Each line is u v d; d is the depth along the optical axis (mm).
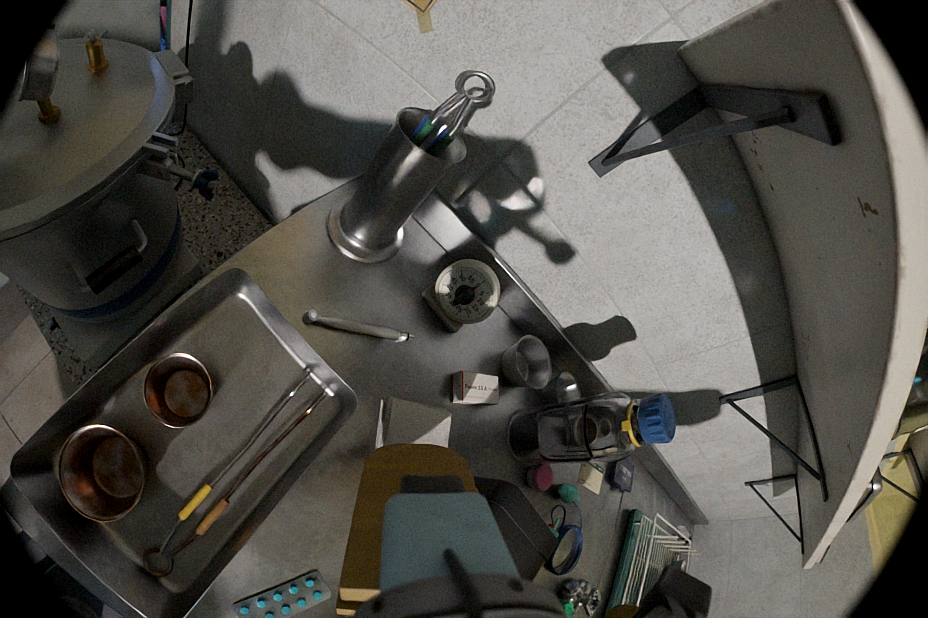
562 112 260
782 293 241
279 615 146
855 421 92
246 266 257
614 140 255
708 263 281
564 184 314
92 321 254
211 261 509
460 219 395
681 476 595
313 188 498
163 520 129
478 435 357
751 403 358
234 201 578
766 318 271
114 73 134
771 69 65
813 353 178
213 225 530
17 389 288
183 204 489
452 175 370
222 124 482
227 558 129
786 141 91
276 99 386
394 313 350
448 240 426
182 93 224
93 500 89
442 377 358
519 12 202
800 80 52
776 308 256
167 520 131
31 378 333
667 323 361
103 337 283
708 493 599
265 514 161
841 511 114
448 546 69
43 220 98
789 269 190
